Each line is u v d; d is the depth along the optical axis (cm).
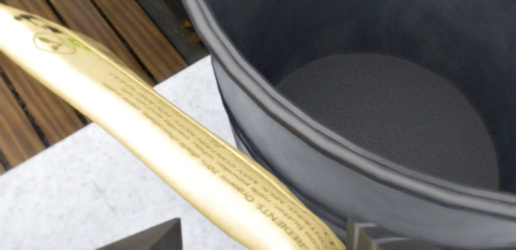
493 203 16.1
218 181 13.4
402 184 16.4
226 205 13.1
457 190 16.2
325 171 20.1
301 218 13.6
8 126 103.9
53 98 107.1
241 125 25.3
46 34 16.7
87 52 17.1
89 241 40.5
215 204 13.1
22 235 40.6
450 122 44.6
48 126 104.0
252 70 18.1
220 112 46.1
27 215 41.3
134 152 14.2
